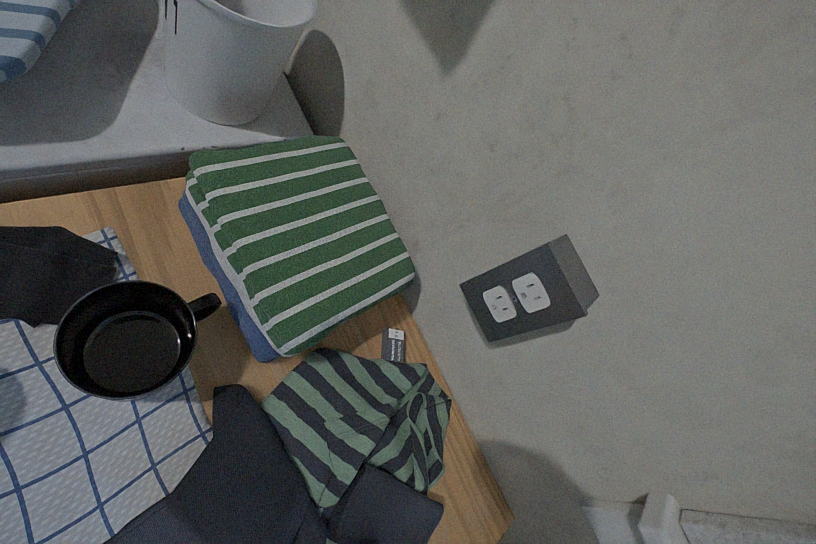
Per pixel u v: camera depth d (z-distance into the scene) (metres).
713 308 0.266
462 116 0.374
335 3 0.454
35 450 0.259
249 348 0.375
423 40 0.379
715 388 0.279
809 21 0.190
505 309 0.355
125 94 0.390
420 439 0.429
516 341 0.410
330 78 0.505
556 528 0.449
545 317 0.323
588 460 0.386
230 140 0.447
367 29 0.430
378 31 0.419
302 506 0.329
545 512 0.454
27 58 0.280
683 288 0.277
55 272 0.298
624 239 0.298
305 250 0.352
